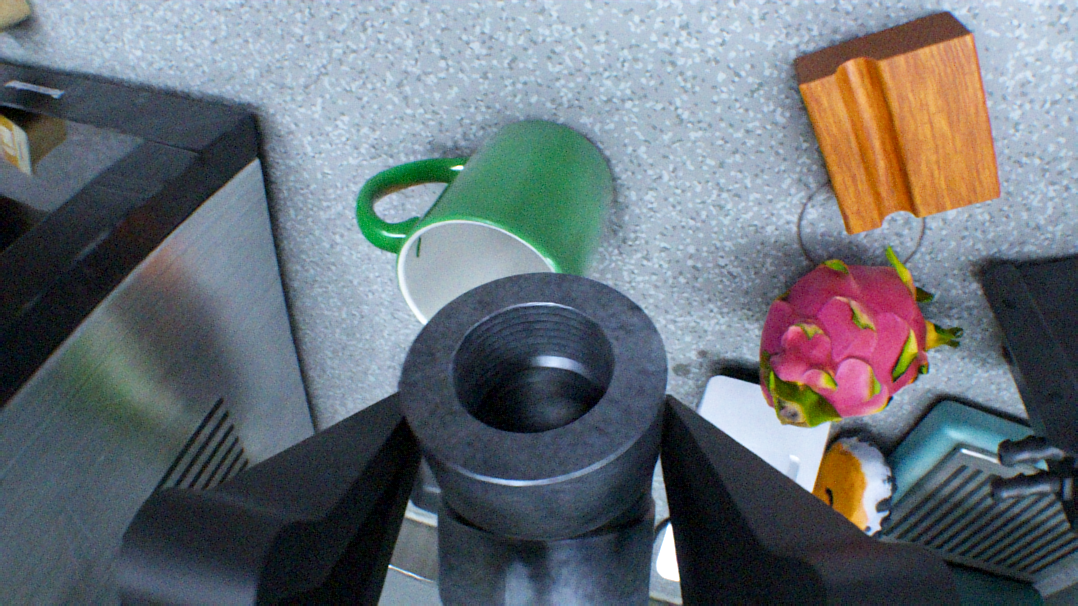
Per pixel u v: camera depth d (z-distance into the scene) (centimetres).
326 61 31.0
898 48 19.7
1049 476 20.9
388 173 29.0
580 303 11.9
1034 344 21.7
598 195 28.3
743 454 10.7
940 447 31.8
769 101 25.8
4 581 22.3
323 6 28.7
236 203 34.3
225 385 38.9
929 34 19.3
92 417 26.7
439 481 11.1
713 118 27.2
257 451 46.0
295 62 31.5
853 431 37.8
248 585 6.2
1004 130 22.4
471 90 30.0
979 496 32.6
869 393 24.1
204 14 30.7
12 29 35.2
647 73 26.7
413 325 43.6
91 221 25.0
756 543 8.2
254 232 37.2
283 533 6.7
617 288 35.9
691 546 10.8
